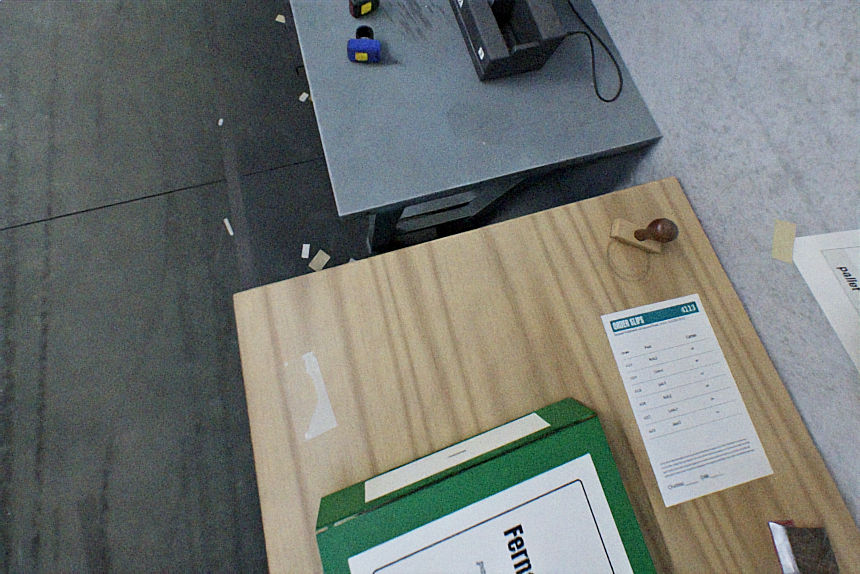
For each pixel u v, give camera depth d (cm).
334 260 132.0
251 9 163.3
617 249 47.7
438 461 36.6
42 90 144.2
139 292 124.1
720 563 38.0
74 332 119.0
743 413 42.5
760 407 43.0
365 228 136.5
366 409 40.0
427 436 39.6
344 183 47.8
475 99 53.2
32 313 119.8
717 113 45.5
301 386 40.2
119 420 112.5
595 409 41.6
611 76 56.2
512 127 52.2
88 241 128.0
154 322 121.6
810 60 35.9
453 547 32.7
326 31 55.0
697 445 41.1
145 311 122.4
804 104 37.1
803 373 42.8
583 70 56.2
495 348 42.9
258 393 39.7
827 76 35.0
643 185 50.9
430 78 53.7
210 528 106.0
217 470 110.4
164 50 153.7
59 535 103.1
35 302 120.9
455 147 50.6
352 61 53.7
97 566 101.7
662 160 54.7
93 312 121.2
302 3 56.3
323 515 33.8
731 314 46.1
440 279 44.9
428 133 50.9
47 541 102.6
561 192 81.7
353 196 47.3
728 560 38.1
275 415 39.2
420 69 54.1
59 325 119.3
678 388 42.8
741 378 43.8
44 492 105.8
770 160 41.1
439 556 32.4
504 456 34.8
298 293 43.2
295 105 150.2
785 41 37.5
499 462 34.7
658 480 39.8
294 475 37.7
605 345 43.9
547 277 45.9
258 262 129.9
